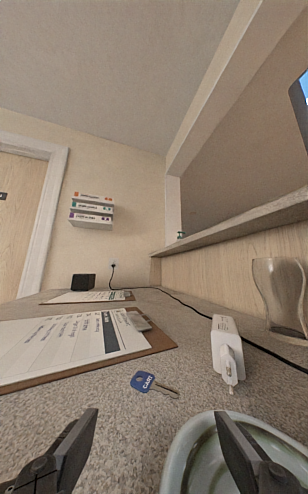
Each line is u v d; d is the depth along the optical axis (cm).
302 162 132.9
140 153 119.0
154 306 41.1
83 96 83.9
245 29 48.2
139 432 9.2
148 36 62.1
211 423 8.5
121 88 80.0
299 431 9.3
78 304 42.6
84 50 66.3
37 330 23.4
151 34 61.6
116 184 104.9
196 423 8.3
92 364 15.3
